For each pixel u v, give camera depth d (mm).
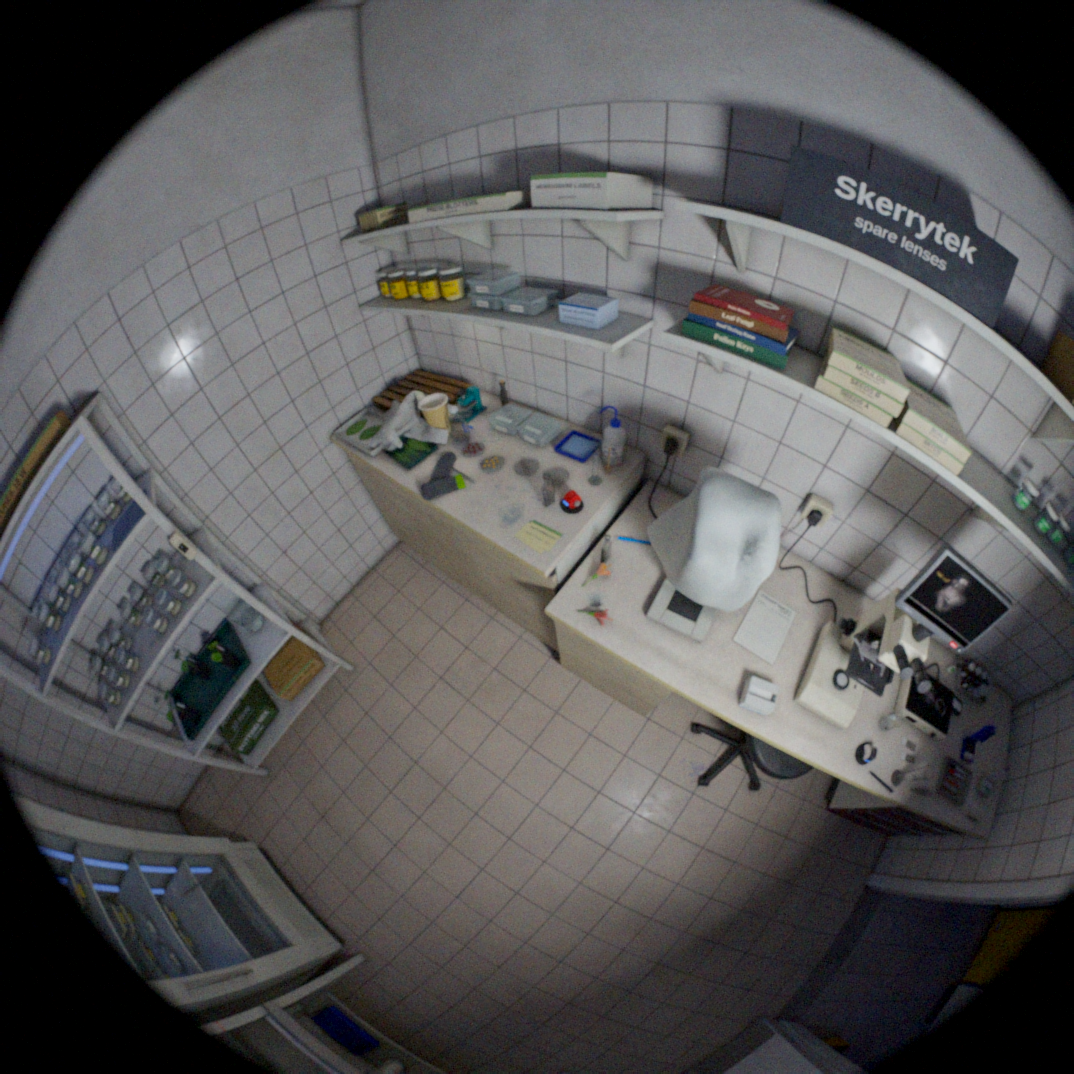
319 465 1472
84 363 318
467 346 1392
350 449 1373
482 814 1345
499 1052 501
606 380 1153
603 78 357
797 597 1077
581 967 885
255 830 1119
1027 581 529
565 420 1405
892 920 706
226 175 373
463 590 2004
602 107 433
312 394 1263
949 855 583
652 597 1099
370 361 1425
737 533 740
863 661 731
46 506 323
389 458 1319
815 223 351
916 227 238
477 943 952
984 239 156
